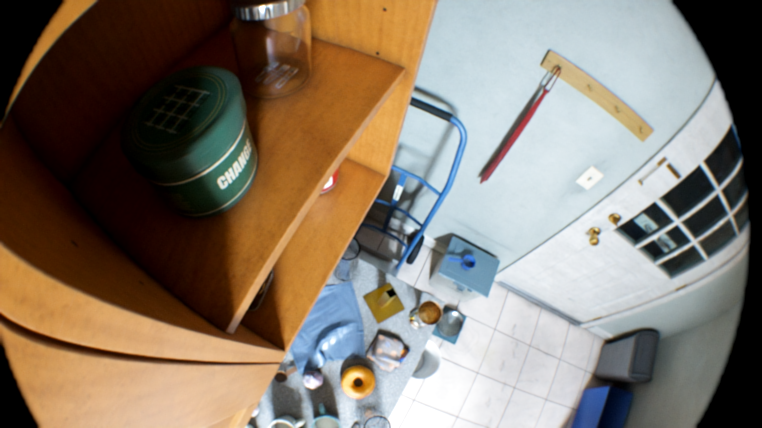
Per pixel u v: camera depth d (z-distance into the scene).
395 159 1.507
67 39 0.132
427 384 1.730
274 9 0.206
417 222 1.434
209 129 0.175
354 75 0.323
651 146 0.692
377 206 1.984
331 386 0.875
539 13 0.606
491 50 0.798
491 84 0.907
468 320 1.908
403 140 1.365
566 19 0.571
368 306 0.982
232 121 0.187
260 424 0.799
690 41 0.274
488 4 0.667
